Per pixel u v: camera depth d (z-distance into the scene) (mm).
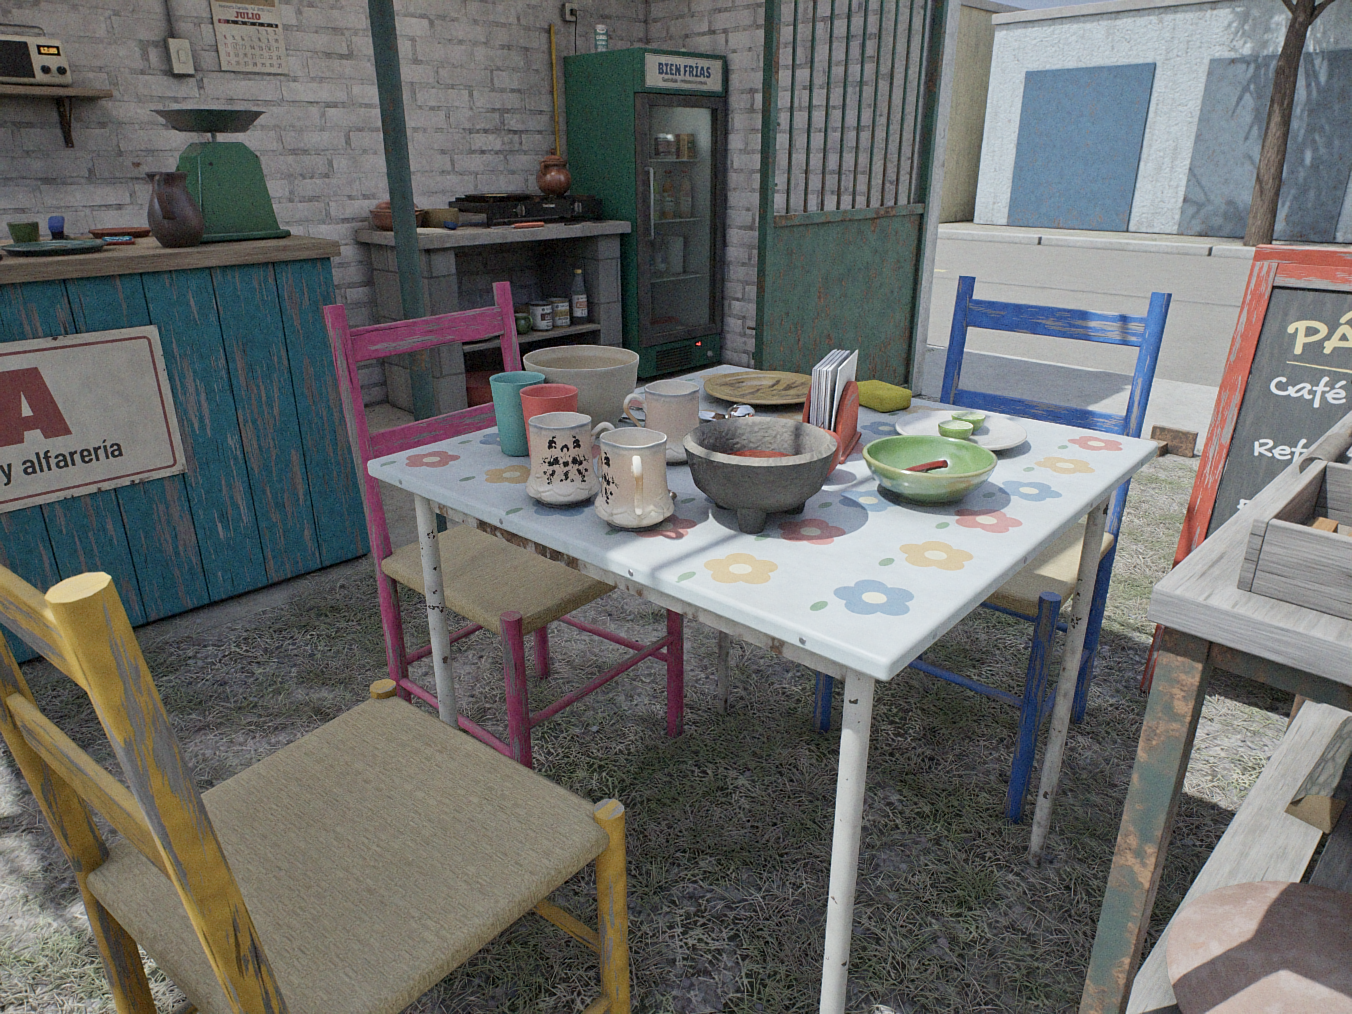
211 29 3373
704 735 1807
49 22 3035
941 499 985
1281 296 1765
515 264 4583
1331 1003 850
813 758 1748
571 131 4513
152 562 2197
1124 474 1119
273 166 3652
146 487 2143
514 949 1330
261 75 3537
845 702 790
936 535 928
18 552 1992
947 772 1706
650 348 4583
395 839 939
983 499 1024
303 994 766
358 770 1045
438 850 924
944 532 935
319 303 2323
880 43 3373
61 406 1973
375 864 906
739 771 1699
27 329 1899
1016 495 1036
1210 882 1102
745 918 1382
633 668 2057
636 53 4068
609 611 2315
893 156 3909
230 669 2061
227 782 1026
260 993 656
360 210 3950
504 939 1341
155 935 826
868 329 3821
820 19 4050
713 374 1614
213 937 620
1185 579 717
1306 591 667
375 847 929
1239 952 925
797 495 908
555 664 2075
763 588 816
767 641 846
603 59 4225
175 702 1926
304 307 2298
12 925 1374
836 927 875
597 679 1576
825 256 3461
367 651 2133
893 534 931
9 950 1303
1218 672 2021
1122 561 2551
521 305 4559
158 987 1271
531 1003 1245
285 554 2433
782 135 4349
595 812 962
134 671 533
